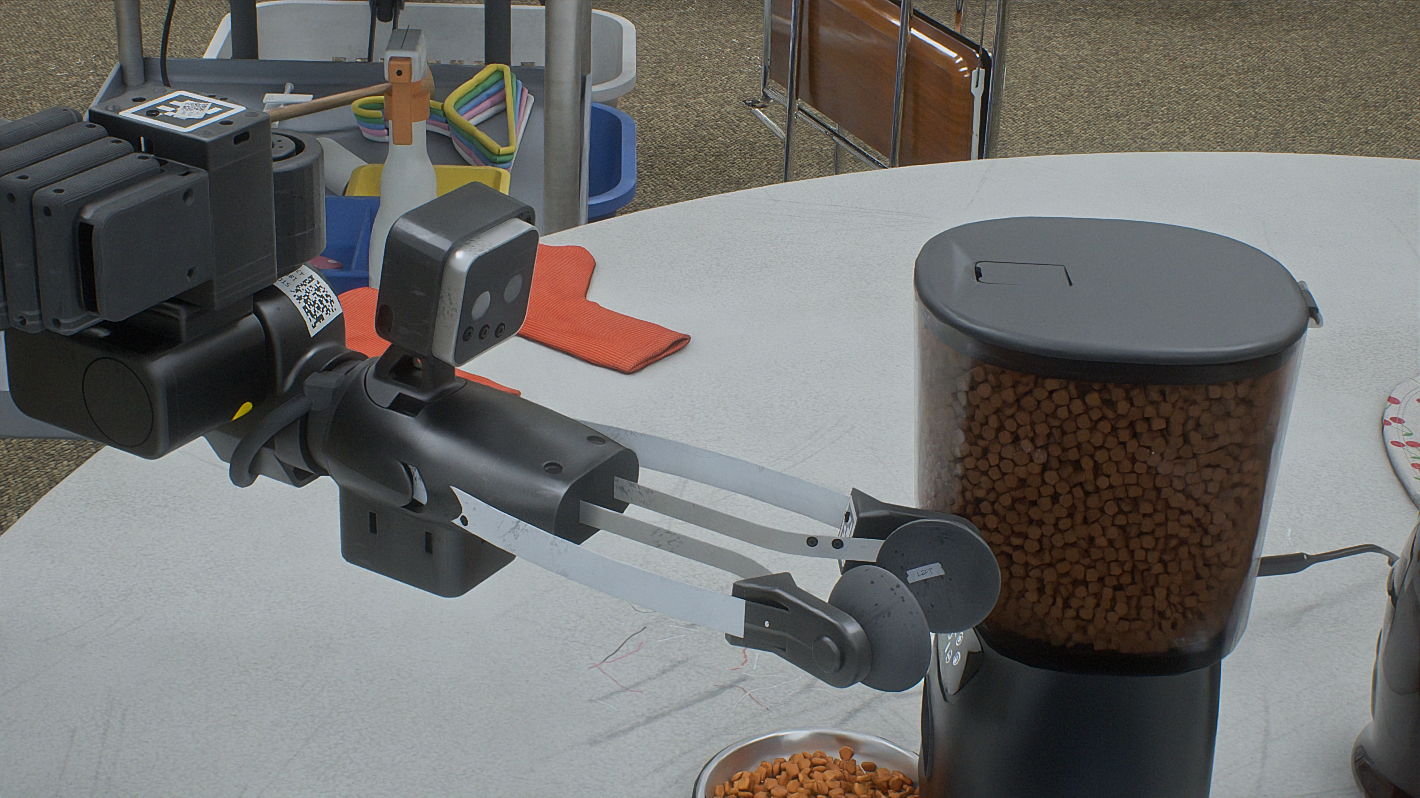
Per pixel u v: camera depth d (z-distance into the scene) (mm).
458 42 3534
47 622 1059
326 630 1062
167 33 1630
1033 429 802
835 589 740
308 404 837
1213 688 857
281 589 1092
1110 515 812
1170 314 805
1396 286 1460
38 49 4141
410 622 1071
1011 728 852
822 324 1378
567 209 1717
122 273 754
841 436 1251
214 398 818
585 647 1057
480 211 799
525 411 822
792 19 3150
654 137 3848
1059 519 813
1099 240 863
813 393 1296
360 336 1329
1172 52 4356
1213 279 834
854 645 718
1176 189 1596
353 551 849
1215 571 829
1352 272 1478
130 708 1001
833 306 1402
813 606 728
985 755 859
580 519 801
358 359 859
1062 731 849
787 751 968
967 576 777
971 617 775
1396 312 1424
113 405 808
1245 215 1558
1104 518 811
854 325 1379
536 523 791
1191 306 812
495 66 2424
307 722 997
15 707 999
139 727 989
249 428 856
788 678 1041
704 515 799
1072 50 4343
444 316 787
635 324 1352
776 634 739
